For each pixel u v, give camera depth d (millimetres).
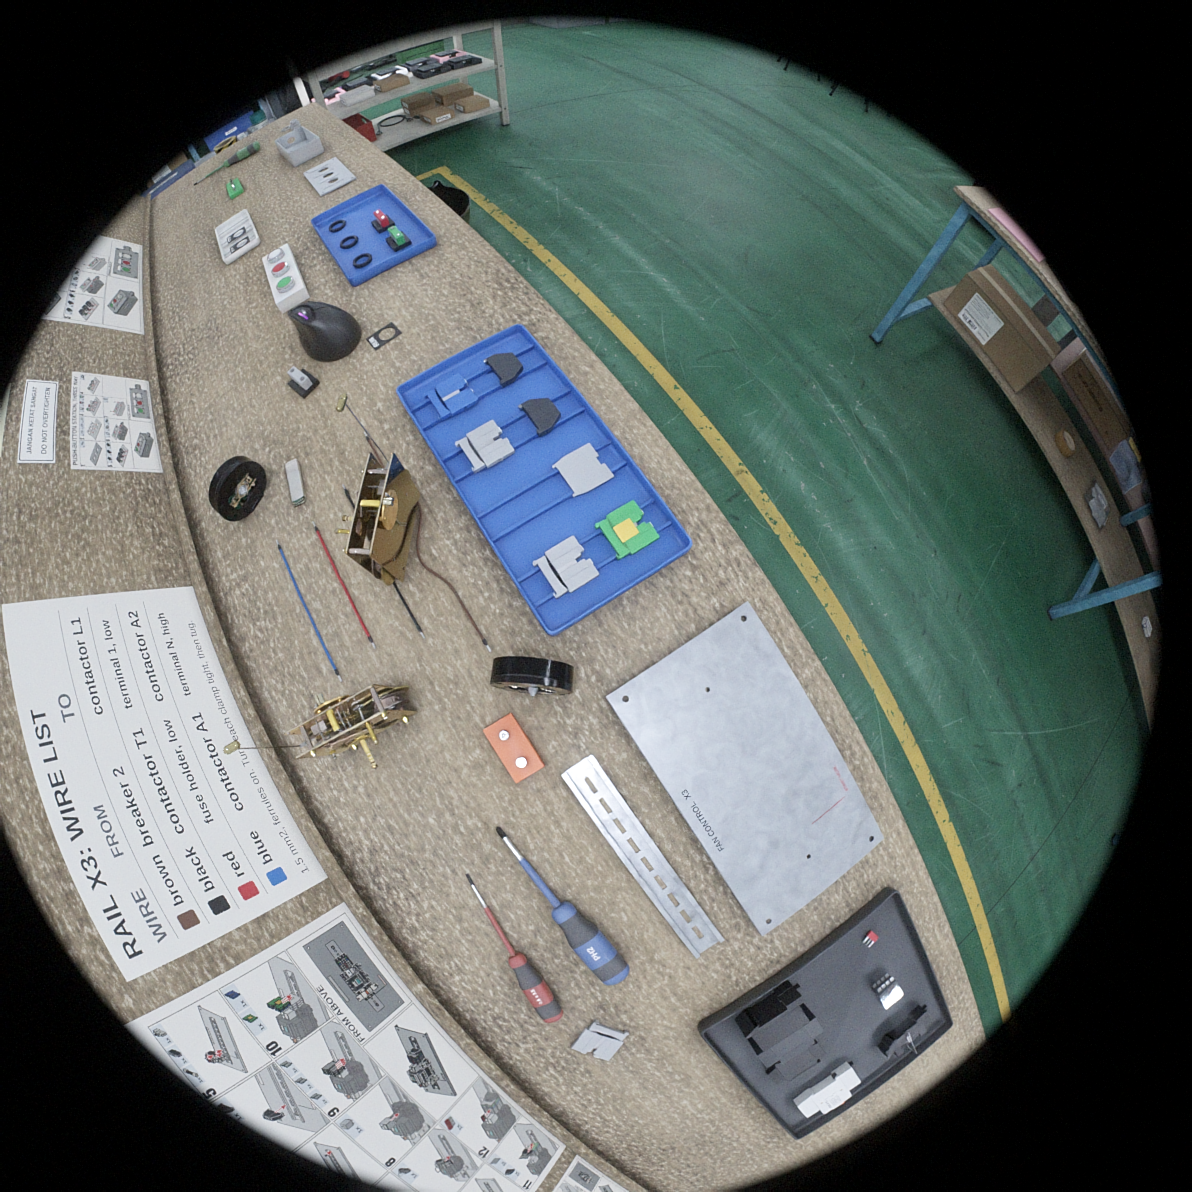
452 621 536
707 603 537
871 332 1527
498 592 541
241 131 1981
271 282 606
